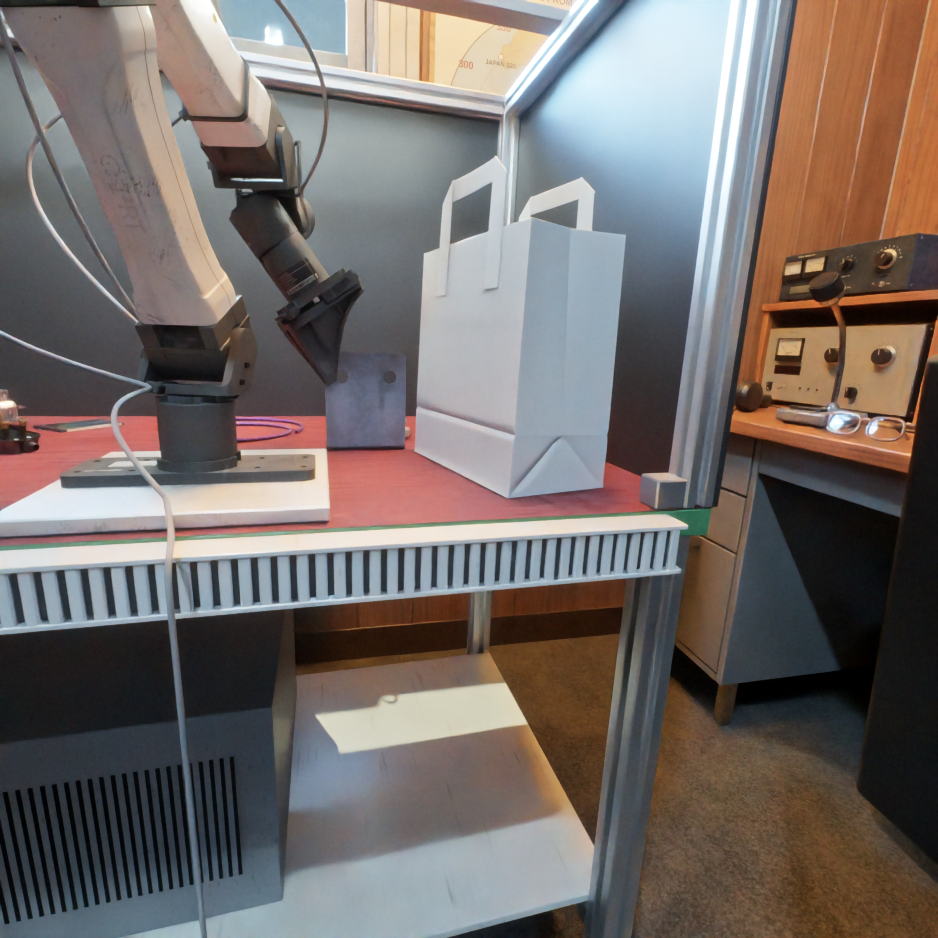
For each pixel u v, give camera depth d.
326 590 0.363
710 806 1.013
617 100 0.602
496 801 0.738
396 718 0.895
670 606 0.497
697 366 0.443
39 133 0.338
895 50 1.375
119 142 0.332
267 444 0.678
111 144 0.332
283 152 0.519
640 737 0.527
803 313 1.445
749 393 1.172
